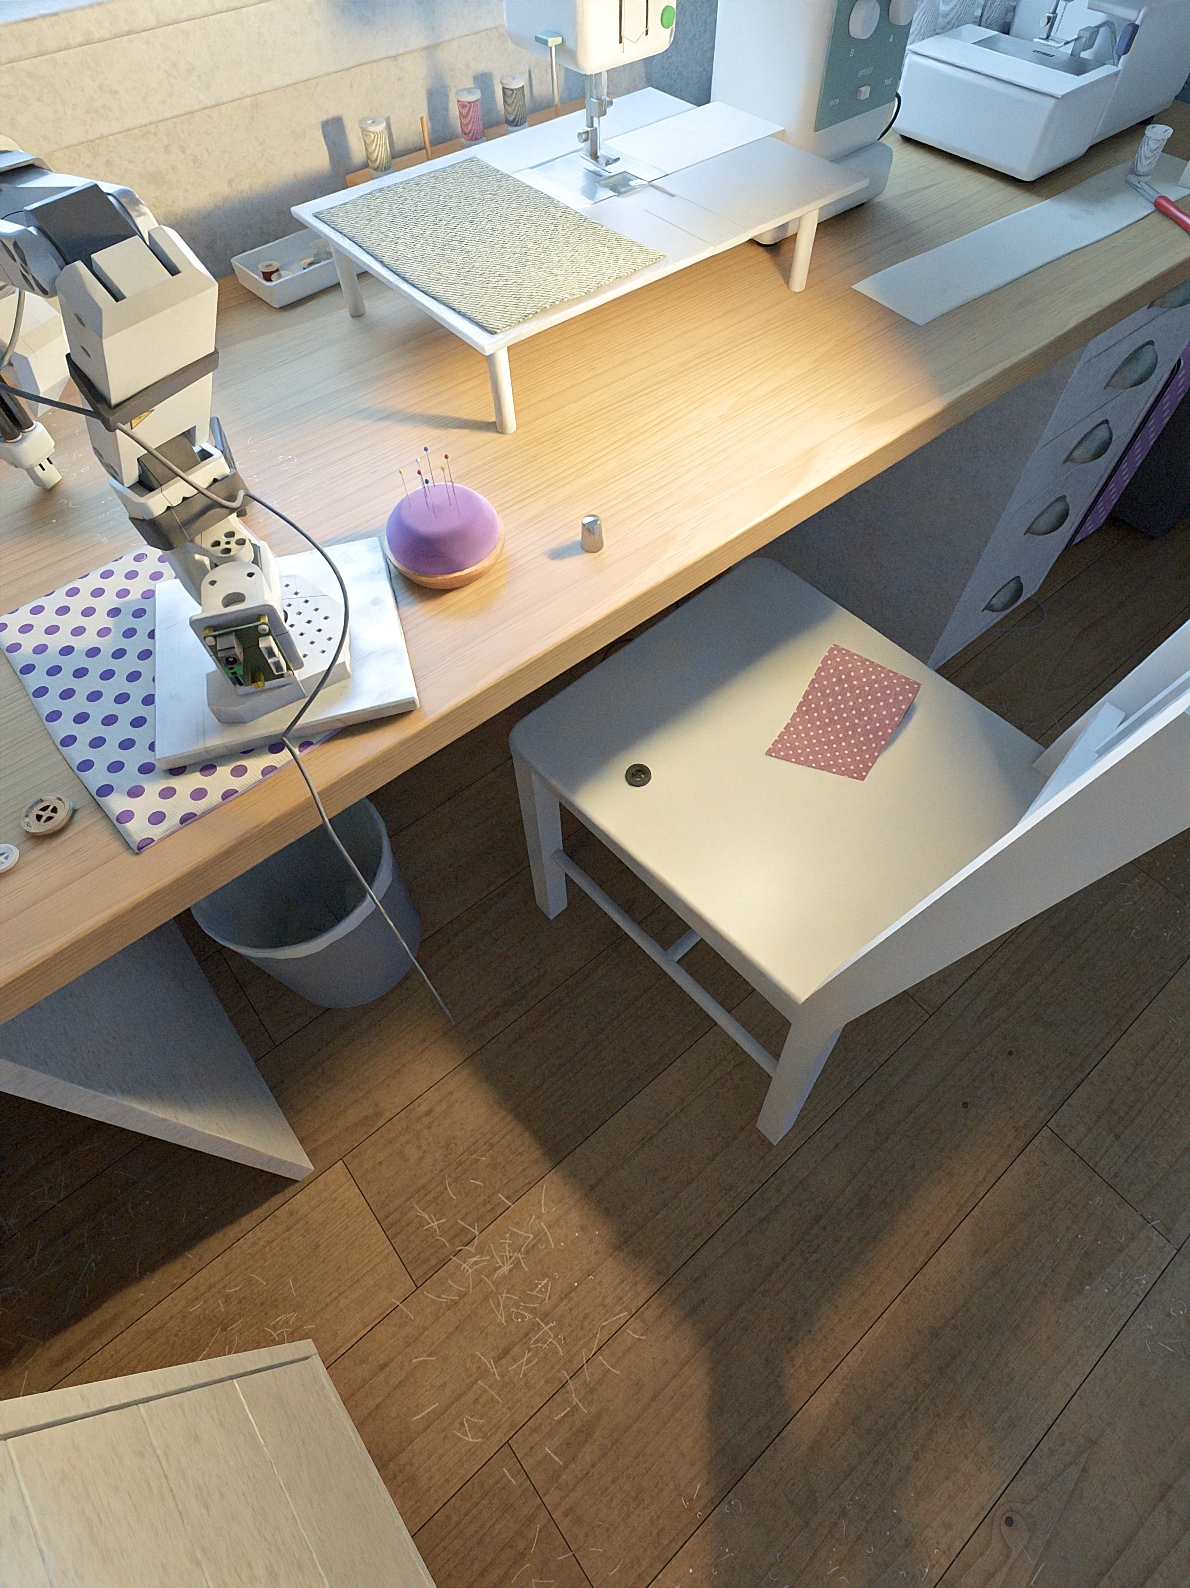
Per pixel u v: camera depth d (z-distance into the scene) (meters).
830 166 0.698
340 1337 0.937
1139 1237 0.977
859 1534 0.837
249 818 0.449
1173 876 1.236
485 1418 0.894
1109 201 0.836
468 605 0.536
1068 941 1.183
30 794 0.460
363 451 0.629
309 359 0.701
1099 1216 0.990
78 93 0.655
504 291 0.587
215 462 0.424
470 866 1.267
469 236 0.637
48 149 0.665
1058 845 0.346
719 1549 0.833
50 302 0.742
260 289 0.746
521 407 0.657
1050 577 1.592
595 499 0.592
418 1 0.761
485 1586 0.821
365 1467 0.814
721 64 0.759
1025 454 1.004
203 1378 0.645
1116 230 0.802
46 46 0.614
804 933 0.717
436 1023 1.134
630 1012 1.137
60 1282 0.972
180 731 0.465
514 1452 0.878
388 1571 0.720
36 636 0.525
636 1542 0.837
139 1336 0.941
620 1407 0.897
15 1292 0.967
